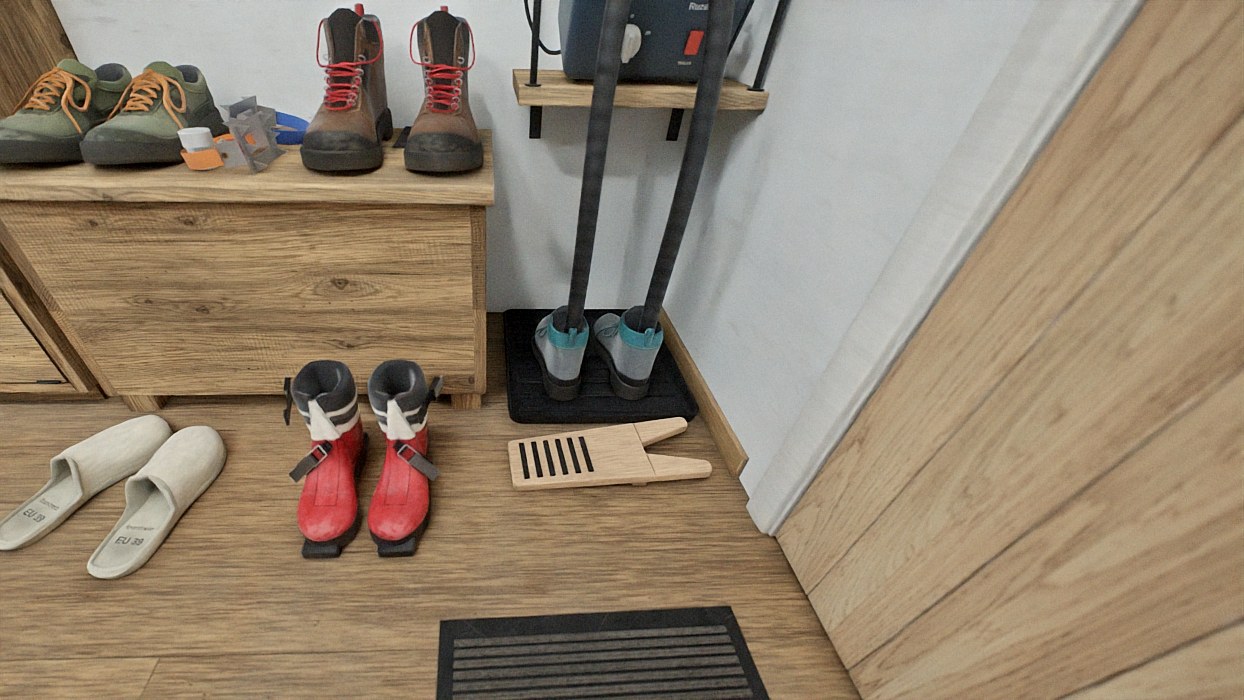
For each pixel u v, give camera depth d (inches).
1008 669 15.63
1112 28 12.94
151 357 32.45
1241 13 10.78
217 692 21.71
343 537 27.01
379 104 30.54
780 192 27.63
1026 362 15.09
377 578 26.12
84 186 24.38
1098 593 13.32
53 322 31.99
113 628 23.78
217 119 32.31
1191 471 11.55
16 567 26.17
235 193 24.84
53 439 33.64
